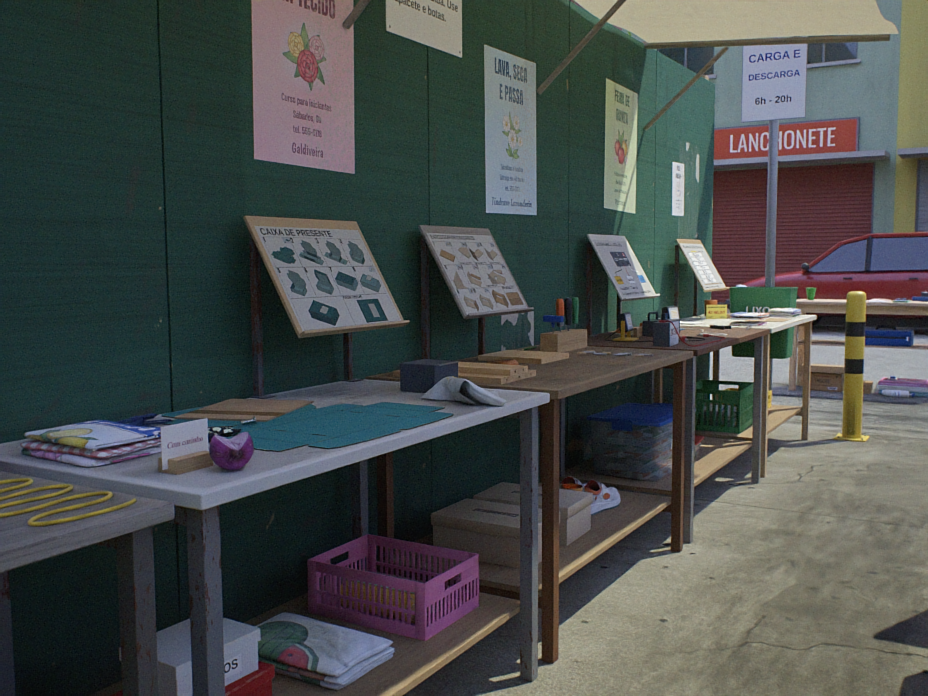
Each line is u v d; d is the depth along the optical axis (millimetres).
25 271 1833
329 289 2400
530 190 3710
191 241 2199
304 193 2539
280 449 1682
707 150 5780
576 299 3615
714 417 4866
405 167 2950
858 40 4237
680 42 4651
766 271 6023
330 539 2702
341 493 2738
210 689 1436
